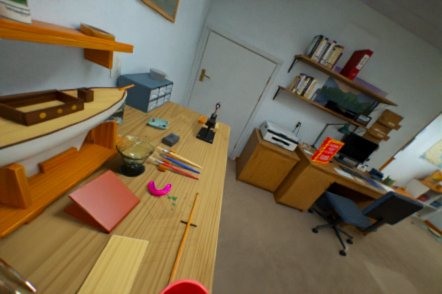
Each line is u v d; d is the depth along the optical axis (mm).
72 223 314
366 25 1705
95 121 365
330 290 1390
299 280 1352
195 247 370
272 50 1859
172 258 333
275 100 2119
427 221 3729
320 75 1951
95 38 445
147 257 318
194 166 614
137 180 458
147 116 791
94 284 253
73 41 392
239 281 1162
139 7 723
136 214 378
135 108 805
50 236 286
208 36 1832
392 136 2257
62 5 440
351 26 1716
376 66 1874
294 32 1768
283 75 1974
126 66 794
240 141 2414
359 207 2112
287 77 1982
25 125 260
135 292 271
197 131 877
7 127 246
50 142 276
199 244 379
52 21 432
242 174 2076
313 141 2361
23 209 278
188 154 664
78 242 294
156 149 607
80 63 556
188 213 436
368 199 2046
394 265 2020
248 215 1728
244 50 1877
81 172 378
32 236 277
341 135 2293
